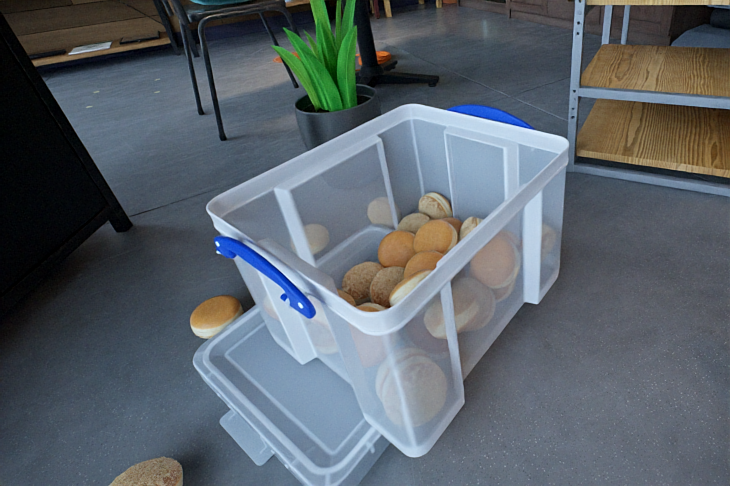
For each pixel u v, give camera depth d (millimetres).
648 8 2184
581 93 1092
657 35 2218
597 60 1281
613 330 754
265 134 1642
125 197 1303
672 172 1183
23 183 885
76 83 2537
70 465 627
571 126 1152
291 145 1536
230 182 1333
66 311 901
